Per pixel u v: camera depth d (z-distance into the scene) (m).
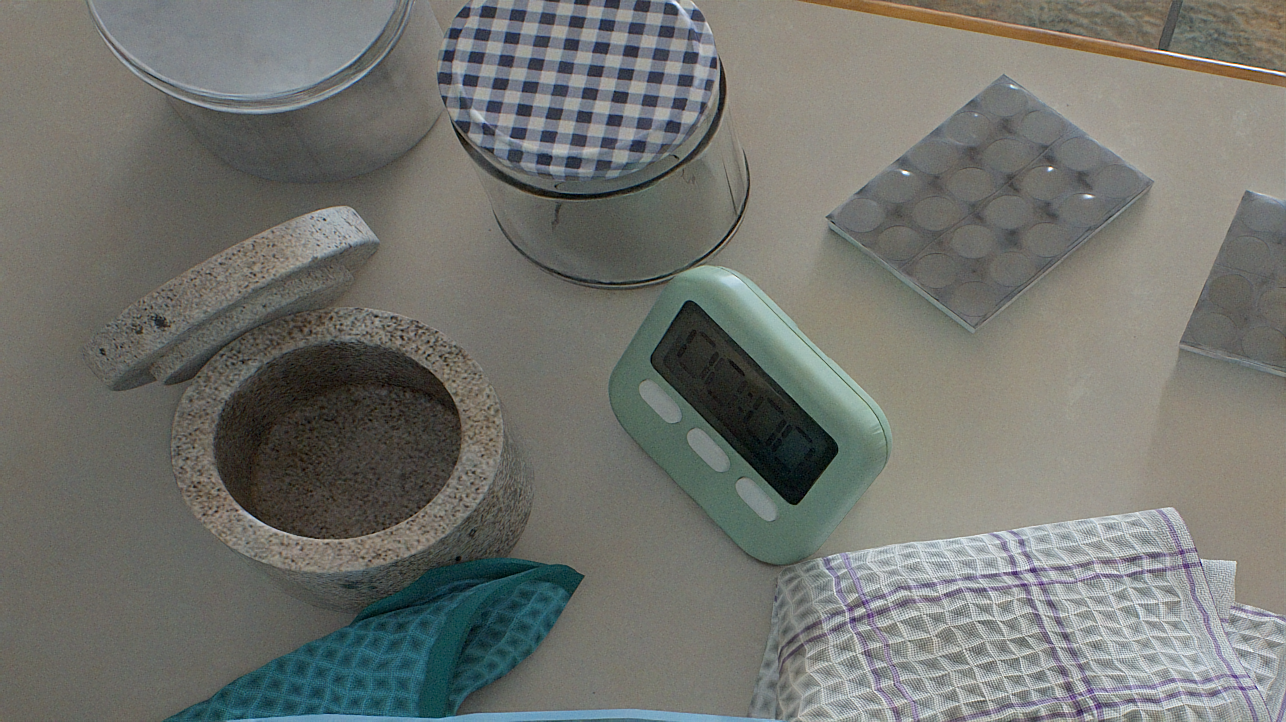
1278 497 0.872
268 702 0.845
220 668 0.866
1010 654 0.819
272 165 0.892
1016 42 0.916
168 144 0.914
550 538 0.874
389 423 0.873
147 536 0.878
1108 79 0.911
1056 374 0.884
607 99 0.790
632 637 0.865
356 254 0.847
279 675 0.848
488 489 0.818
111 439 0.887
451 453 0.870
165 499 0.881
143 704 0.863
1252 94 0.909
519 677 0.863
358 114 0.866
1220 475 0.874
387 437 0.872
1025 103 0.901
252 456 0.865
